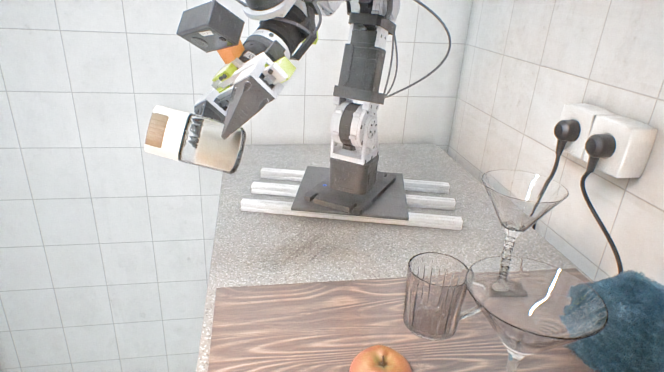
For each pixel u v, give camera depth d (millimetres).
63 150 1224
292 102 1267
